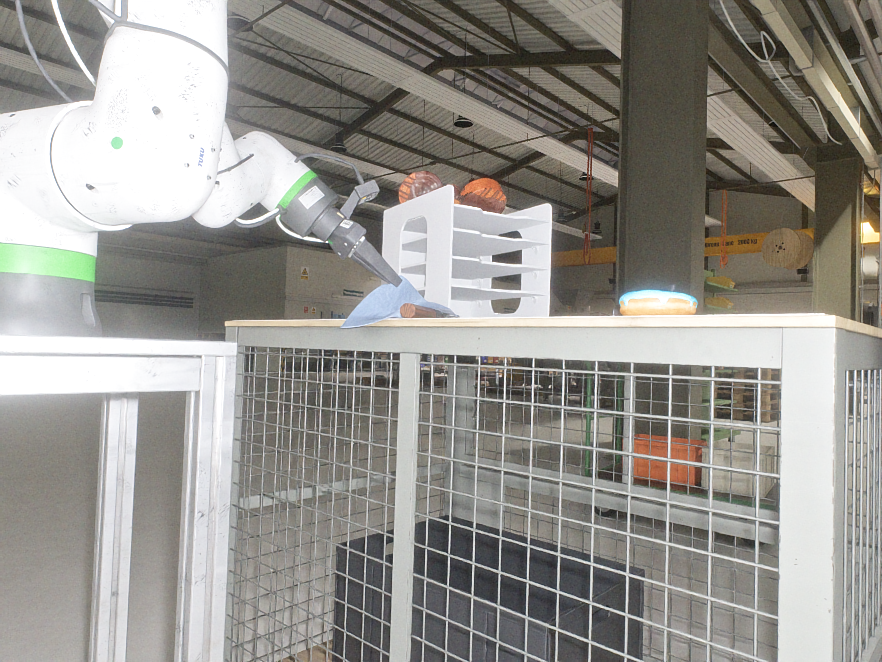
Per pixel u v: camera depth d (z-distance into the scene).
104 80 0.603
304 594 2.303
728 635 2.076
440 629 1.259
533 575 1.568
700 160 5.199
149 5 0.611
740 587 2.512
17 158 0.622
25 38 0.805
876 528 1.273
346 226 1.083
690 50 5.271
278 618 2.096
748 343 0.685
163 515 3.272
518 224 1.565
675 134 5.325
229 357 0.689
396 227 1.614
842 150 10.962
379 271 1.123
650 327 0.763
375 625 1.389
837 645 0.632
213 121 0.641
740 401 9.139
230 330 1.445
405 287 1.156
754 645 0.674
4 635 1.917
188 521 0.681
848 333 0.700
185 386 0.657
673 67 5.365
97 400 9.039
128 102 0.590
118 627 0.901
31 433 5.838
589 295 11.558
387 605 1.366
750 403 9.043
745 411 9.203
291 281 19.690
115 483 0.899
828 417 0.626
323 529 3.116
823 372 0.631
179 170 0.604
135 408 0.918
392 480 1.841
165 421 6.986
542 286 1.541
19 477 4.033
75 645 1.869
